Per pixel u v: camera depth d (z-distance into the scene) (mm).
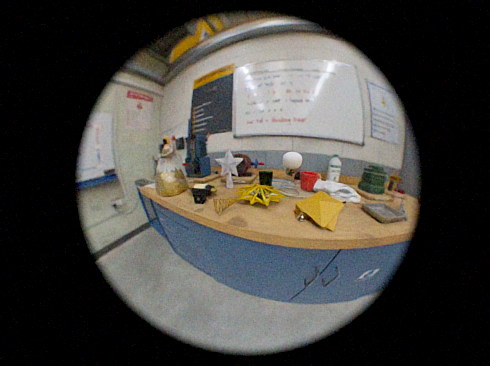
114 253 429
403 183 300
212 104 780
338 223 198
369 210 198
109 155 498
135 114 686
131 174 825
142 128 851
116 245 516
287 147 709
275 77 540
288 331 205
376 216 163
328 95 460
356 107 399
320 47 292
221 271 419
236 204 334
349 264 177
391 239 89
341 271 193
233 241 288
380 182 288
